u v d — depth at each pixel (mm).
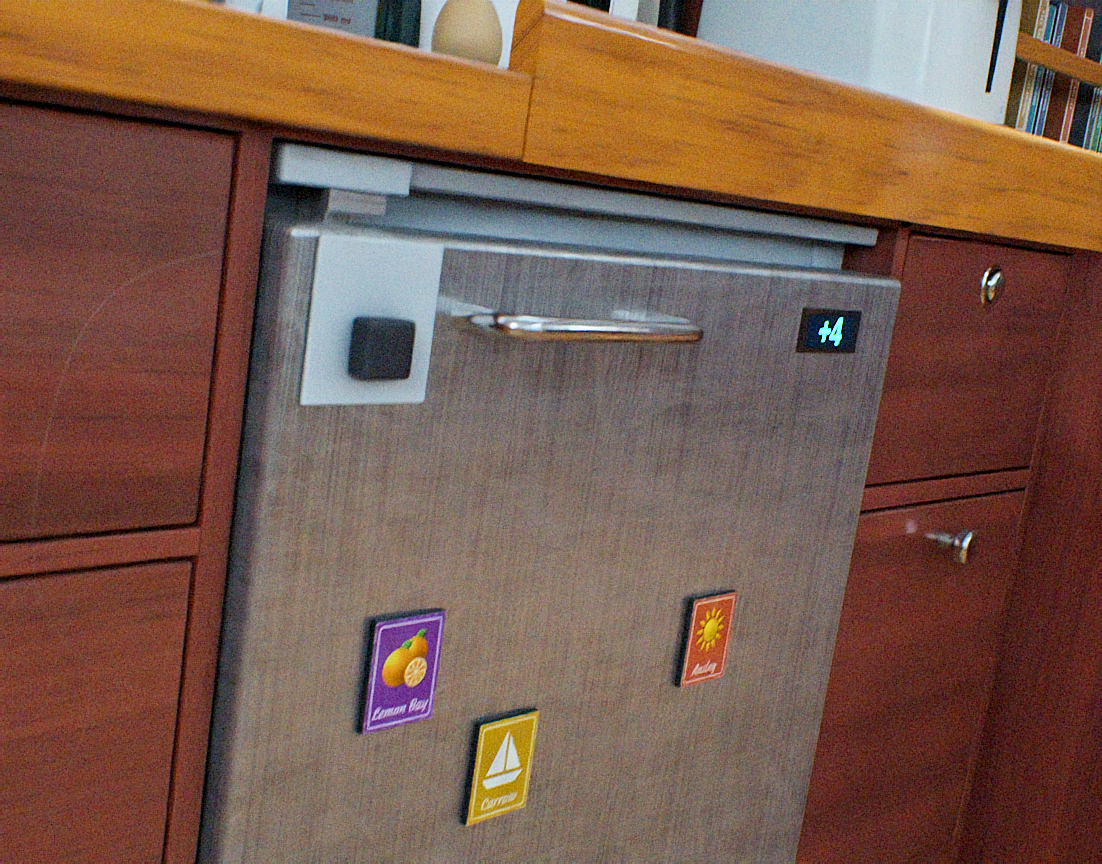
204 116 563
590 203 758
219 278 585
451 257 657
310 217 639
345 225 616
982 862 1301
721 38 1210
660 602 841
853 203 891
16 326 525
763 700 955
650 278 767
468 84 636
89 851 601
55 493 552
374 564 665
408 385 651
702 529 856
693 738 901
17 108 508
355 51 587
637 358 774
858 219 934
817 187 858
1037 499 1254
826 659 1006
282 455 611
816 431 927
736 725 936
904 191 933
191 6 528
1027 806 1272
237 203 583
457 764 740
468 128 642
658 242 843
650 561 825
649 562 824
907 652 1131
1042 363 1196
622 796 858
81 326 544
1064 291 1196
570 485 757
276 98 564
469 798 747
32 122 512
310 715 657
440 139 631
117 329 556
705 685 898
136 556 585
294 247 593
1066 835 1250
